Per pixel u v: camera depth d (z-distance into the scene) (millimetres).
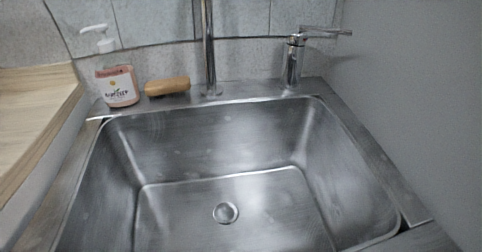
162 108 409
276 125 487
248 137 495
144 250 408
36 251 197
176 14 367
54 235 211
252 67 481
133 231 434
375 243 221
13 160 233
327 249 422
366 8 347
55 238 210
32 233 211
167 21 372
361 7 359
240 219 479
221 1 369
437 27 228
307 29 375
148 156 474
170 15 366
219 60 455
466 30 200
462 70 208
